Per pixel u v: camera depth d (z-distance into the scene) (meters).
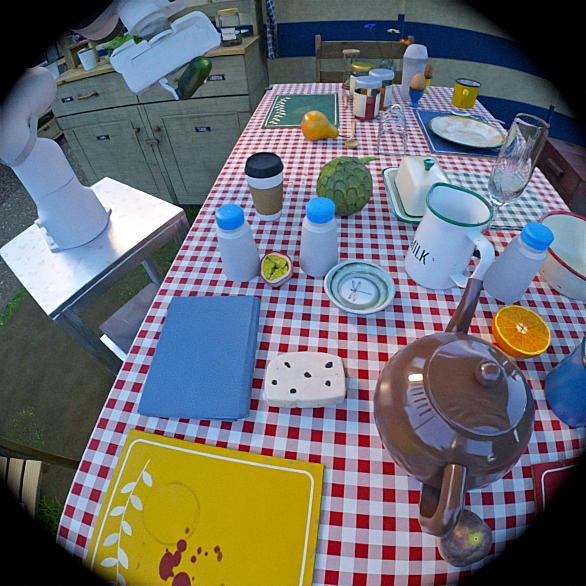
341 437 0.304
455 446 0.203
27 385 1.153
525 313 0.343
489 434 0.195
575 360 0.264
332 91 1.002
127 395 0.347
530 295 0.398
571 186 1.270
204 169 1.585
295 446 0.301
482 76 1.449
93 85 1.273
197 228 0.544
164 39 0.483
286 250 0.490
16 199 2.246
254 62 1.294
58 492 0.884
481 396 0.206
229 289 0.444
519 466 0.265
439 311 0.394
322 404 0.312
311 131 0.698
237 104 1.298
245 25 1.410
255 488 0.274
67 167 0.600
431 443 0.211
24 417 1.061
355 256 0.470
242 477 0.281
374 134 0.751
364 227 0.514
